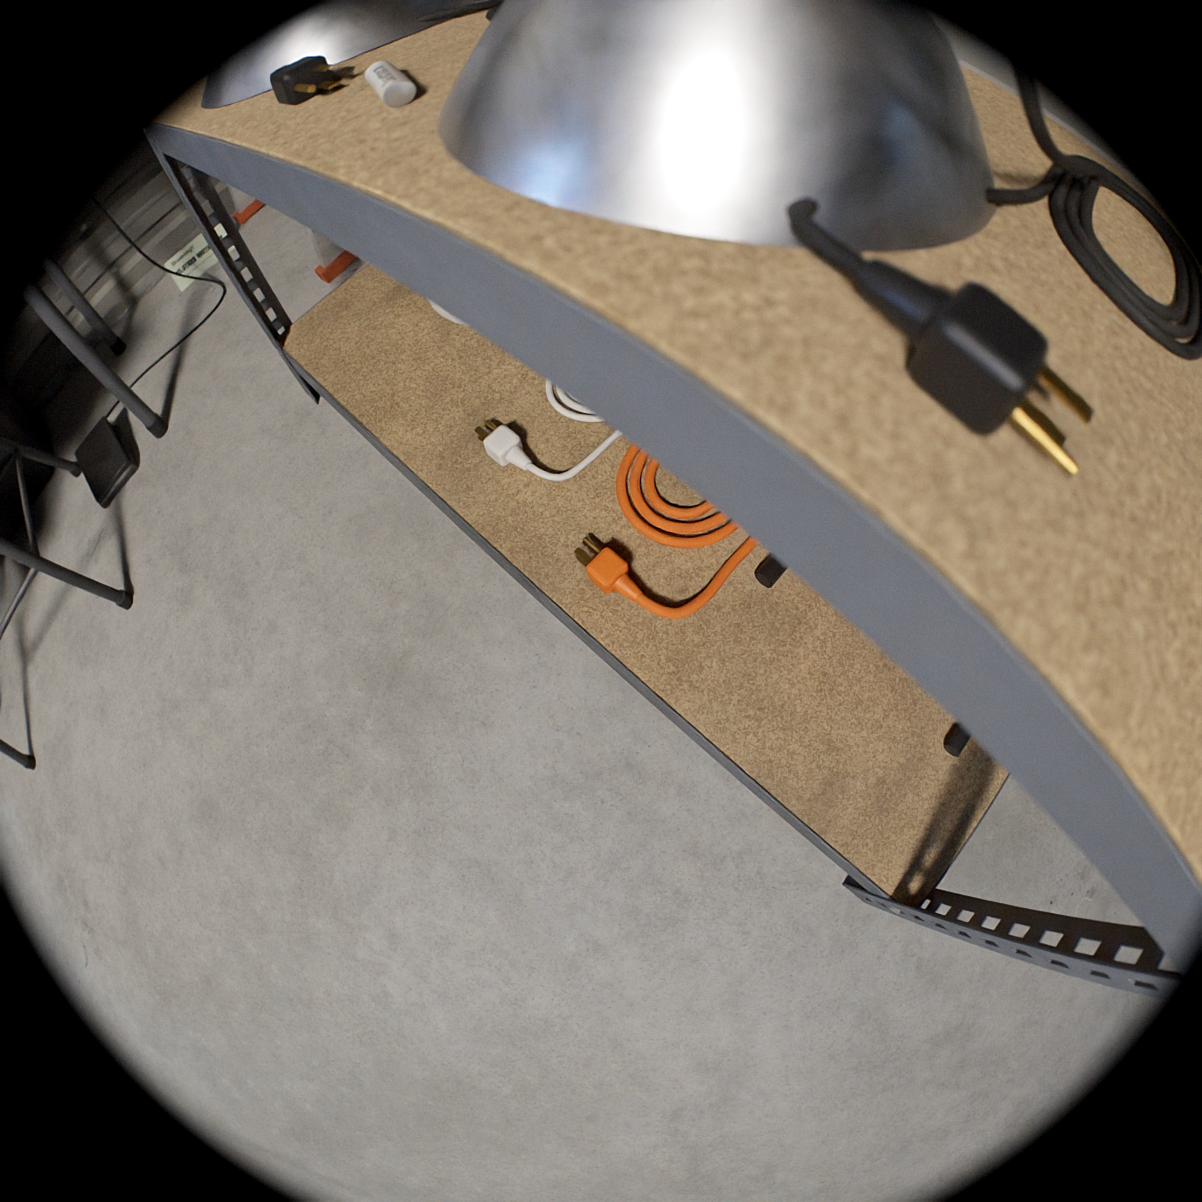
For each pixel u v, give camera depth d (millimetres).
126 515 684
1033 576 111
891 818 452
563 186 137
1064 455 103
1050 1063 447
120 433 711
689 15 92
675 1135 463
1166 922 108
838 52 94
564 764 588
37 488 694
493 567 646
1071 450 120
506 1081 487
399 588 642
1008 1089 443
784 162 119
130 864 541
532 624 628
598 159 128
